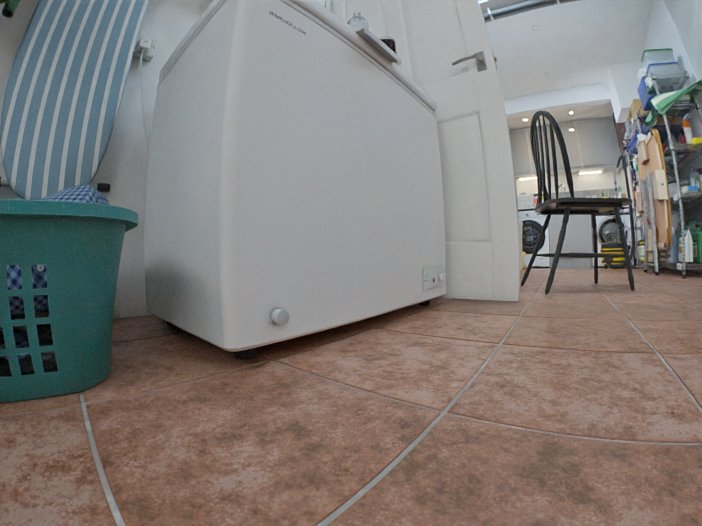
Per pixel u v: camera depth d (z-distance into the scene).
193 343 0.625
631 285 1.029
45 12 0.505
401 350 0.574
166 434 0.263
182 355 0.535
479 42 1.050
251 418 0.316
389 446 0.258
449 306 1.061
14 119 0.523
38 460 0.165
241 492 0.192
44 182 0.620
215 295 0.477
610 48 1.903
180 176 0.593
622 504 0.113
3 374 0.259
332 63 0.645
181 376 0.429
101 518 0.131
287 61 0.541
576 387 0.315
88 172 0.720
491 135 1.069
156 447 0.237
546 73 2.673
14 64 0.482
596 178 3.655
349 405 0.352
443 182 1.235
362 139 0.726
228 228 0.460
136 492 0.169
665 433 0.161
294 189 0.559
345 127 0.676
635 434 0.182
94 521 0.126
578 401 0.279
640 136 1.692
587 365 0.376
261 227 0.503
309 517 0.169
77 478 0.163
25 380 0.257
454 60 1.147
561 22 1.817
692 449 0.121
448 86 1.179
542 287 1.462
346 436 0.281
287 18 0.537
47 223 0.275
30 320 0.266
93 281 0.336
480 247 1.129
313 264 0.594
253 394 0.383
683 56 1.020
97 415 0.273
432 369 0.459
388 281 0.801
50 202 0.264
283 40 0.531
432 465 0.222
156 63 0.912
